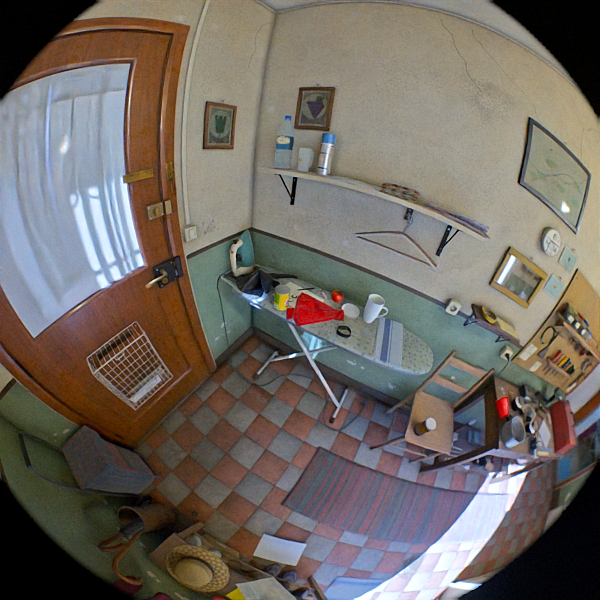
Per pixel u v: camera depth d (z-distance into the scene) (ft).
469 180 1.730
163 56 0.843
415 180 2.186
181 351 3.660
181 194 2.384
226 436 3.653
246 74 1.938
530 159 0.914
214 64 1.436
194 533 1.287
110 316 2.002
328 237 3.386
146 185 1.846
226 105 2.066
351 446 3.732
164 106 1.375
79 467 0.813
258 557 1.315
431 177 2.036
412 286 2.980
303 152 2.791
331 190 2.925
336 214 3.097
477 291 2.333
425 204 2.277
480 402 3.000
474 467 2.215
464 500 1.784
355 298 3.706
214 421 3.891
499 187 1.484
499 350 2.373
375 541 1.586
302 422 4.208
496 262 1.963
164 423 3.491
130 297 2.253
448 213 1.853
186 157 2.134
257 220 3.995
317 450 3.627
